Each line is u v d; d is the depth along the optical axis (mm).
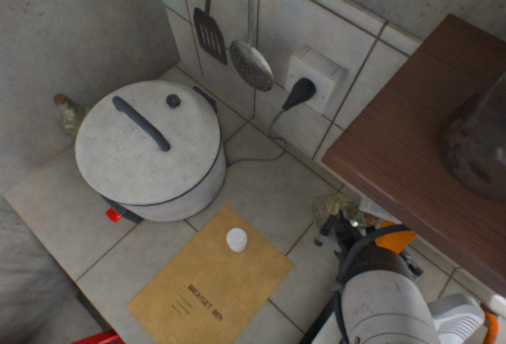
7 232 728
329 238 338
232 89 720
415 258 609
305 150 686
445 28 271
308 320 556
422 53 257
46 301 1115
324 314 518
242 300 564
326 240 338
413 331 200
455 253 195
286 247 611
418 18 307
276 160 694
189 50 728
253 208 644
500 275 181
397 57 346
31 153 632
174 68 802
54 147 669
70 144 698
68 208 634
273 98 614
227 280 578
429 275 595
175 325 544
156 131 417
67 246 601
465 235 191
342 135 220
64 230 614
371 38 352
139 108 473
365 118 227
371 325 214
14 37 466
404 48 332
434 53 257
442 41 264
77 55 568
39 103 572
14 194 643
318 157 667
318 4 369
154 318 547
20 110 551
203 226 621
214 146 480
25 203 636
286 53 480
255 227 627
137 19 619
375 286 243
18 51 484
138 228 620
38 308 1102
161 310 553
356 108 460
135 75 718
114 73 665
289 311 562
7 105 527
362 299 239
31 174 664
